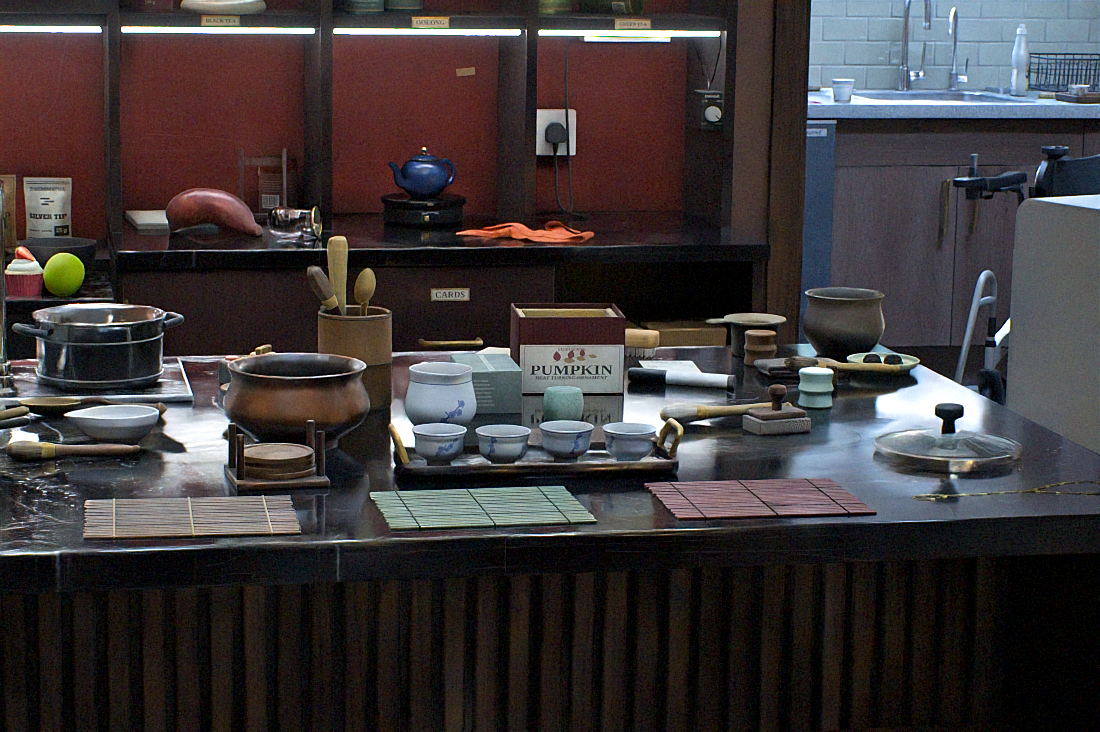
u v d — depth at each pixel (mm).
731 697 2748
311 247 4204
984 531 2388
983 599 2789
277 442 2620
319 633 2636
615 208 4817
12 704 2581
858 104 7280
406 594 2665
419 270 4240
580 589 2688
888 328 7466
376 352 2843
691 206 4781
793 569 2739
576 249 4276
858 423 2835
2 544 2226
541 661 2695
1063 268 4838
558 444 2554
